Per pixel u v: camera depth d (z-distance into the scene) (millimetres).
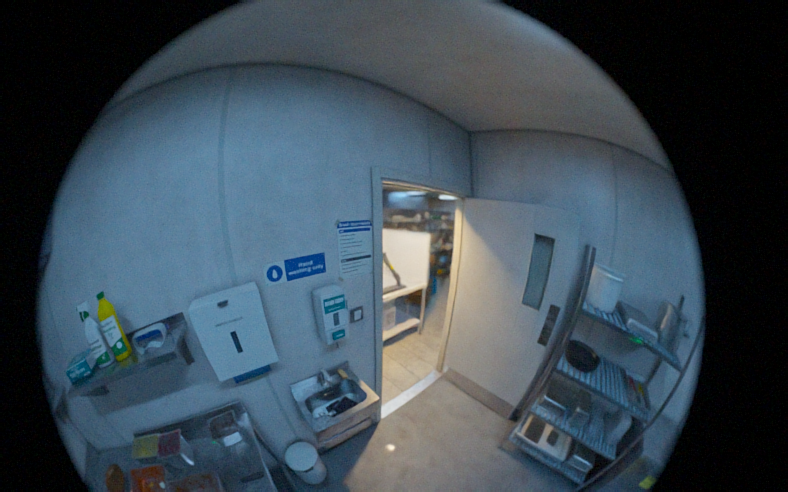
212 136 428
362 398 1171
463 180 1371
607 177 476
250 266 753
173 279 554
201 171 474
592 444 599
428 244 2581
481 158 1263
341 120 700
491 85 479
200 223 559
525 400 1529
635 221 401
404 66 485
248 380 905
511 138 965
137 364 349
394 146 919
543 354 1245
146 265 454
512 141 973
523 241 1189
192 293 625
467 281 1719
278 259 818
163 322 561
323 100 600
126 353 356
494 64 297
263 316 738
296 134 629
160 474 380
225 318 642
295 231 818
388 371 2473
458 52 297
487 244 1450
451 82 564
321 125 665
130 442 419
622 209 472
